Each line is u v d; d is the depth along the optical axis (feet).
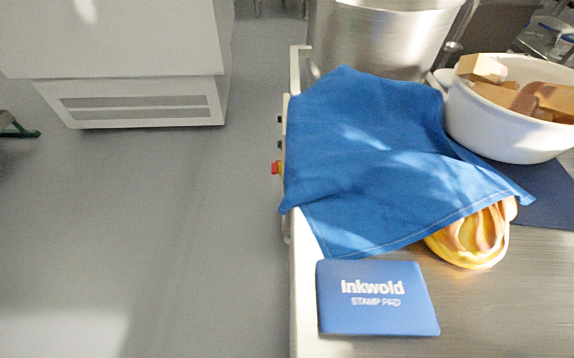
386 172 1.005
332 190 1.041
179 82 4.873
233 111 6.355
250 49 8.651
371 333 0.739
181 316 3.385
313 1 5.394
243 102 6.612
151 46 4.215
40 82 4.732
